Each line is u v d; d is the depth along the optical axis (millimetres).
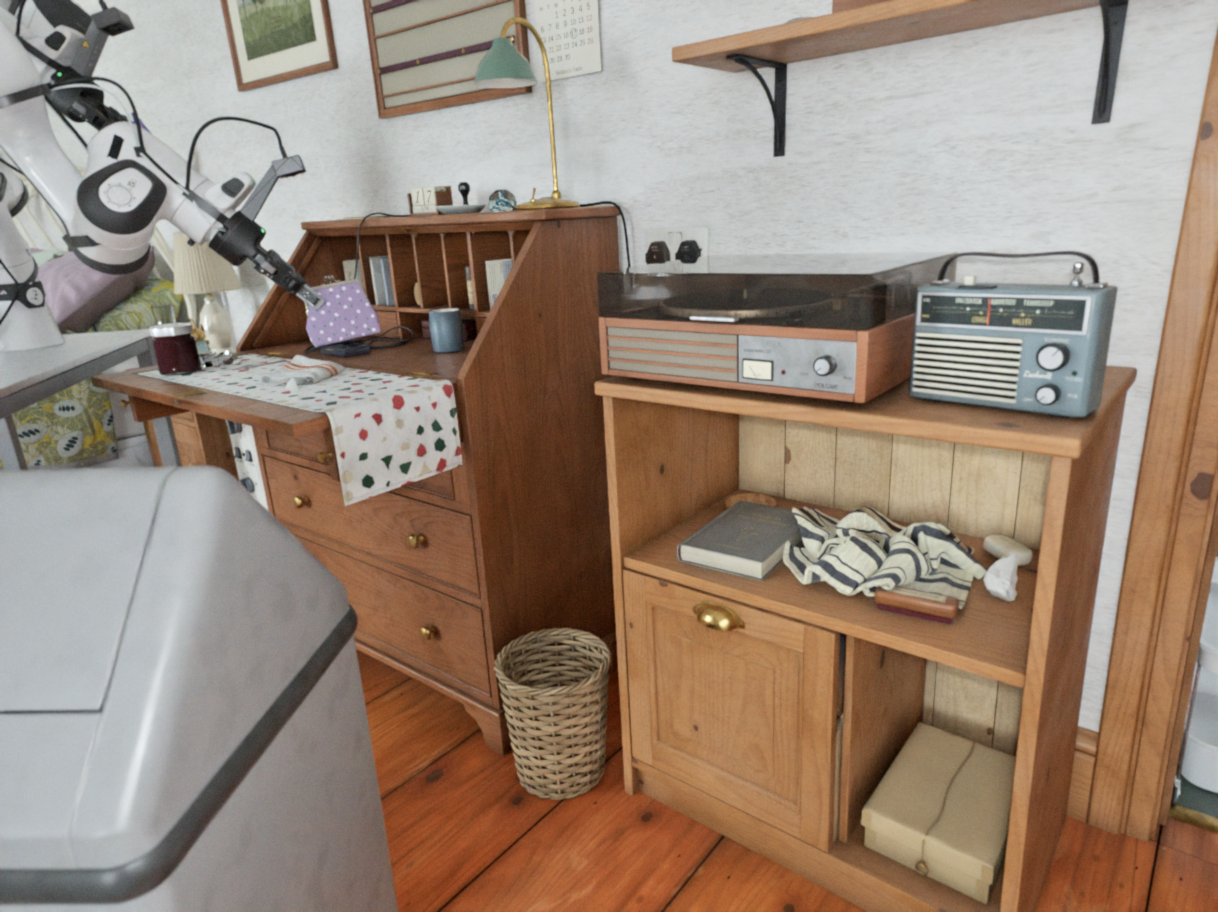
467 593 1515
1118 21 1048
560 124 1665
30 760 554
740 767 1267
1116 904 1193
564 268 1503
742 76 1388
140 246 1150
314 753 782
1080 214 1131
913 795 1204
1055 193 1143
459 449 1386
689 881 1261
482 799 1458
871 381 967
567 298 1522
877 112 1264
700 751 1316
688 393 1110
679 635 1269
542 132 1701
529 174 1756
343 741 847
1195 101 1025
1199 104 1024
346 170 2165
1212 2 993
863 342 941
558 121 1666
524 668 1530
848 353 957
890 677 1266
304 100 2198
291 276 1208
